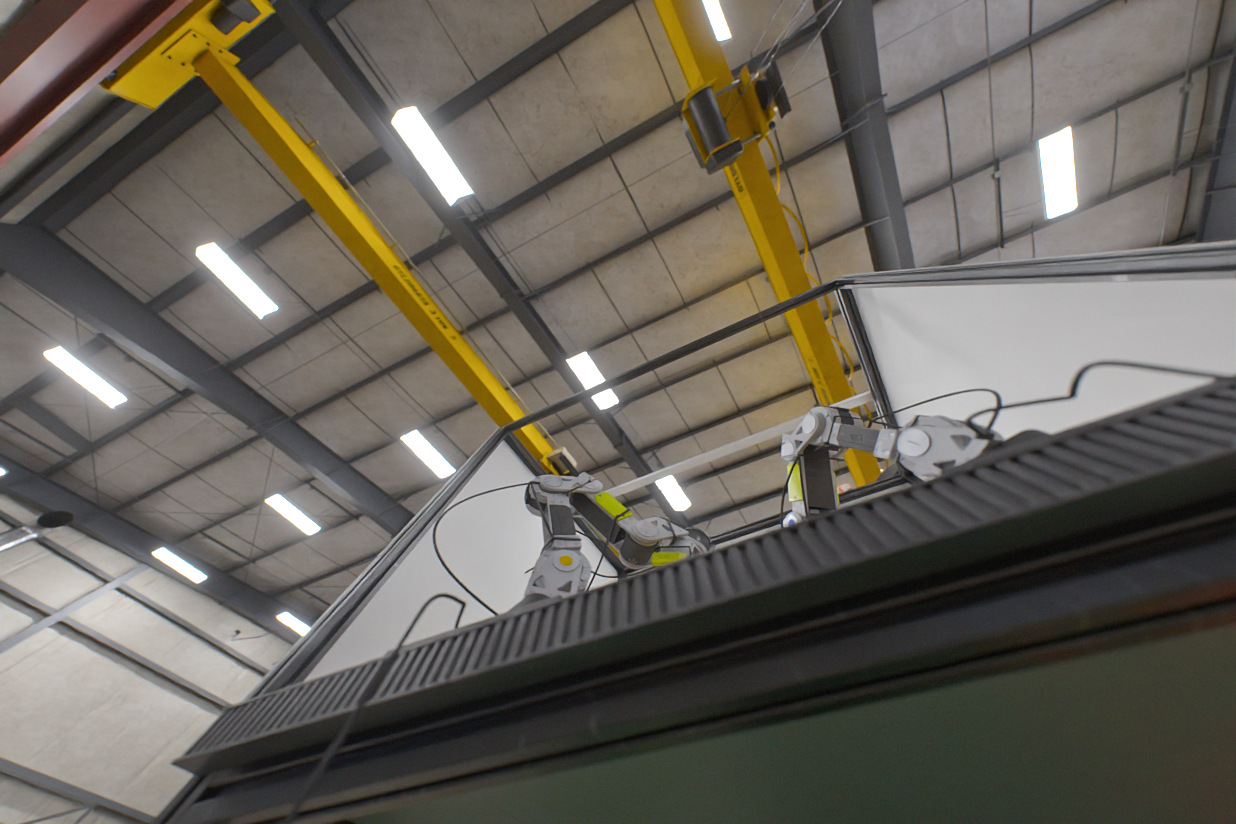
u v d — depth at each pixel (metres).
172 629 8.609
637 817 0.357
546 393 7.385
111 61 3.406
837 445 0.563
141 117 4.830
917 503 0.211
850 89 4.815
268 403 7.085
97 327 5.529
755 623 0.223
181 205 5.543
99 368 6.858
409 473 8.317
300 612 10.515
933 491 0.214
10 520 7.398
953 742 0.290
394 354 6.881
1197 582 0.154
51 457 7.814
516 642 0.249
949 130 5.390
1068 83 5.132
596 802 0.344
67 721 6.915
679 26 3.644
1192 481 0.168
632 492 8.838
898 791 0.327
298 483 8.408
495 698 0.257
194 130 5.128
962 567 0.200
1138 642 0.169
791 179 5.659
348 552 9.577
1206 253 0.344
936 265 6.381
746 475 8.650
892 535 0.197
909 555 0.189
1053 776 0.311
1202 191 5.894
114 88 3.640
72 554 7.840
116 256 5.888
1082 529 0.180
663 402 7.568
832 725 0.282
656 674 0.229
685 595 0.223
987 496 0.194
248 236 5.640
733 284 6.228
